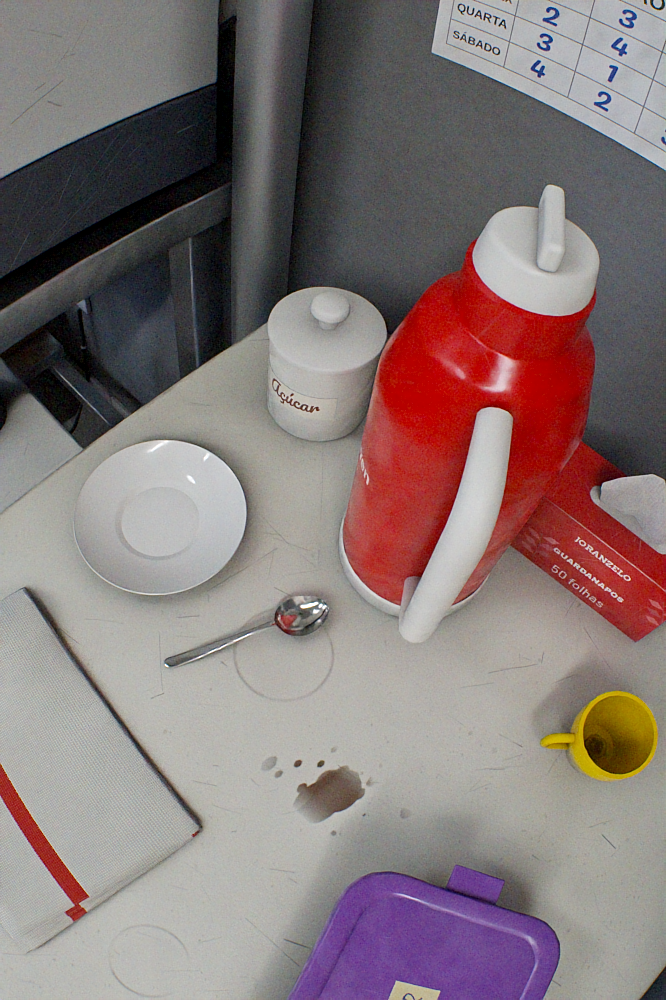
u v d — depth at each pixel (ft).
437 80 1.396
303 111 1.752
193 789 1.376
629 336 1.510
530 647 1.600
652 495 1.446
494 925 1.102
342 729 1.472
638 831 1.391
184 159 1.737
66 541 1.621
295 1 1.268
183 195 1.837
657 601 1.471
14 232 1.483
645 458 1.704
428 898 1.121
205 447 1.784
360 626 1.591
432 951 1.076
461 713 1.510
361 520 1.410
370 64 1.486
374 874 1.142
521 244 0.858
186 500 1.691
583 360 0.995
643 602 1.507
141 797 1.335
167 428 1.802
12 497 2.603
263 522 1.696
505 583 1.676
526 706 1.529
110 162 1.553
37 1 1.041
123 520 1.648
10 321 1.617
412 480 1.156
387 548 1.376
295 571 1.642
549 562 1.659
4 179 1.353
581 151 1.277
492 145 1.428
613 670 1.586
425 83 1.425
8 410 2.799
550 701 1.538
